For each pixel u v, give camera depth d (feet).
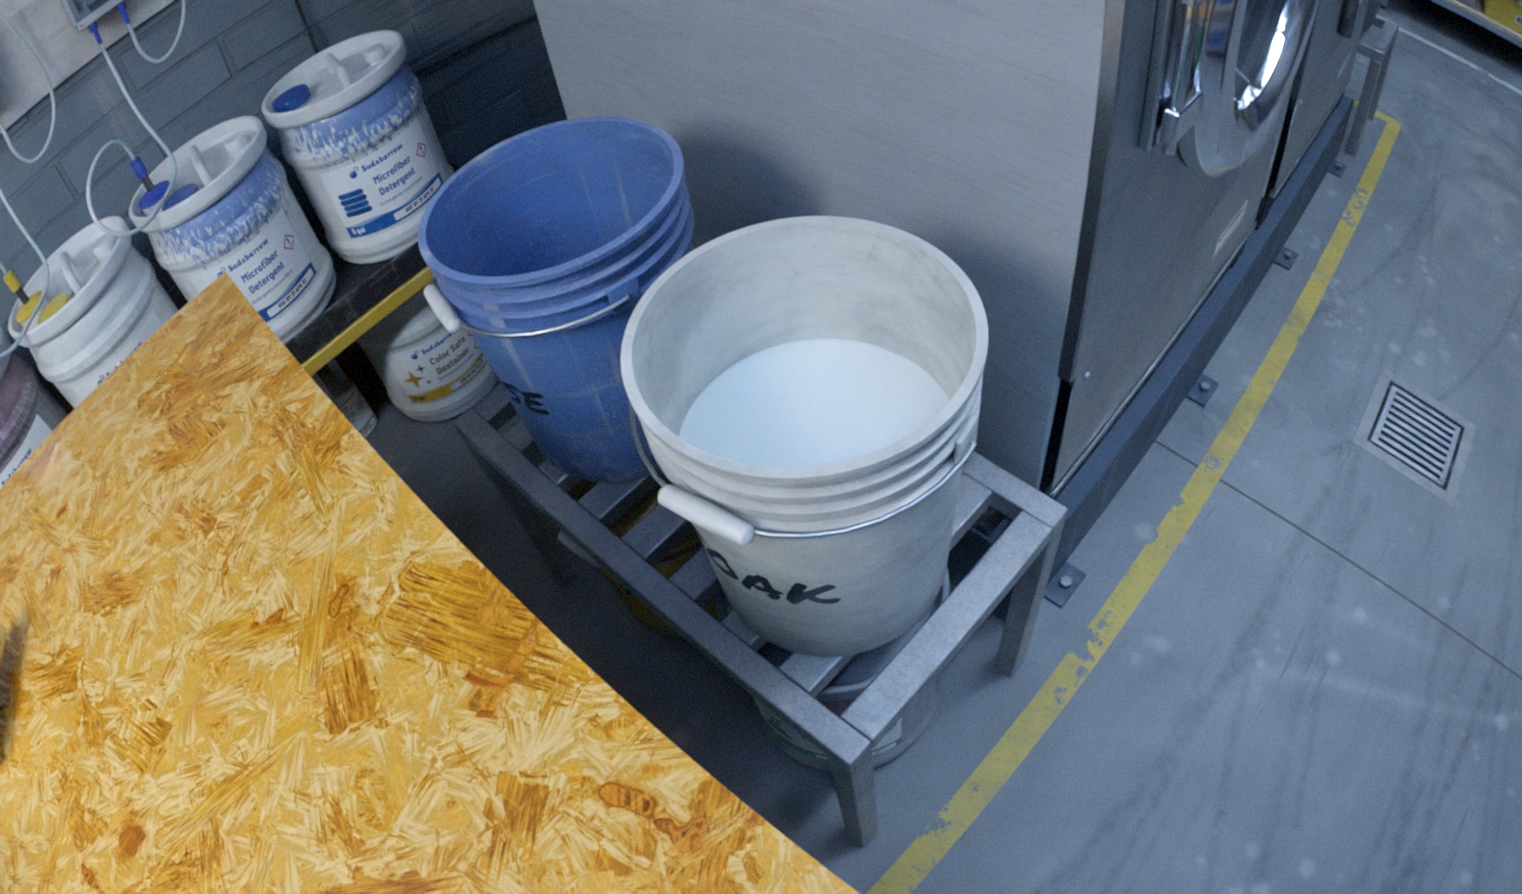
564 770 1.637
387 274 4.701
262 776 1.644
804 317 2.940
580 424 3.272
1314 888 3.475
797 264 2.763
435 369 5.586
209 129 4.102
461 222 3.165
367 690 1.773
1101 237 2.755
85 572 2.055
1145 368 4.322
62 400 4.351
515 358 2.987
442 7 5.303
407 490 2.115
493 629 1.848
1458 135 7.362
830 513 2.237
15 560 2.117
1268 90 3.299
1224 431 5.271
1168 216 3.292
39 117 3.365
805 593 2.615
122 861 1.489
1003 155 2.774
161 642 1.883
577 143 3.277
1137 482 5.116
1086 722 4.256
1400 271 6.057
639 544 3.412
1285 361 5.577
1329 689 4.127
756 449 2.752
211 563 2.031
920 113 2.901
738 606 3.012
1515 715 3.746
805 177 3.608
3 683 1.813
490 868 1.513
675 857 1.513
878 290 2.773
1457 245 6.224
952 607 3.115
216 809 1.590
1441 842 3.432
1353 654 4.223
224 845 1.535
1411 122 7.503
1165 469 5.150
